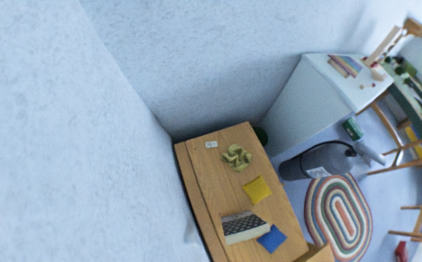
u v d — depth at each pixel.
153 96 0.421
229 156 0.589
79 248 0.052
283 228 0.412
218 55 0.363
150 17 0.204
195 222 0.480
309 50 0.440
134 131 0.289
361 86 0.322
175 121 0.616
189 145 0.631
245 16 0.264
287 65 0.501
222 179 0.545
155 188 0.284
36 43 0.054
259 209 0.469
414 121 0.334
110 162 0.163
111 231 0.100
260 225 0.279
